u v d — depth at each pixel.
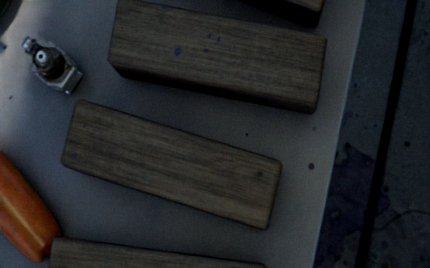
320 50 0.809
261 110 0.878
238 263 0.798
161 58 0.818
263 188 0.800
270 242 0.865
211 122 0.880
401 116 1.723
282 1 0.827
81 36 0.898
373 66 1.736
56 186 0.885
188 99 0.884
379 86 1.731
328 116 0.873
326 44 0.813
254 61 0.812
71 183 0.884
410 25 1.743
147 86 0.888
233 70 0.813
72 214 0.881
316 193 0.866
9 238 0.860
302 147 0.872
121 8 0.825
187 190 0.805
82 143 0.816
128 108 0.887
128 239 0.875
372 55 1.738
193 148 0.808
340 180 1.719
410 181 1.710
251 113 0.878
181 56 0.817
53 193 0.885
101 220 0.879
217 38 0.816
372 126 1.725
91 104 0.820
